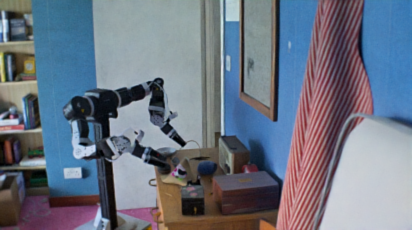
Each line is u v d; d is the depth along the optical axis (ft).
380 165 2.389
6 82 11.170
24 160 11.843
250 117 6.384
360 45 3.120
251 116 6.326
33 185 11.949
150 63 10.420
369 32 2.977
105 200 6.777
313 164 3.300
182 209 4.790
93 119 6.268
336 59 3.139
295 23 4.394
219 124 18.960
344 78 3.151
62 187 11.192
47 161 10.950
